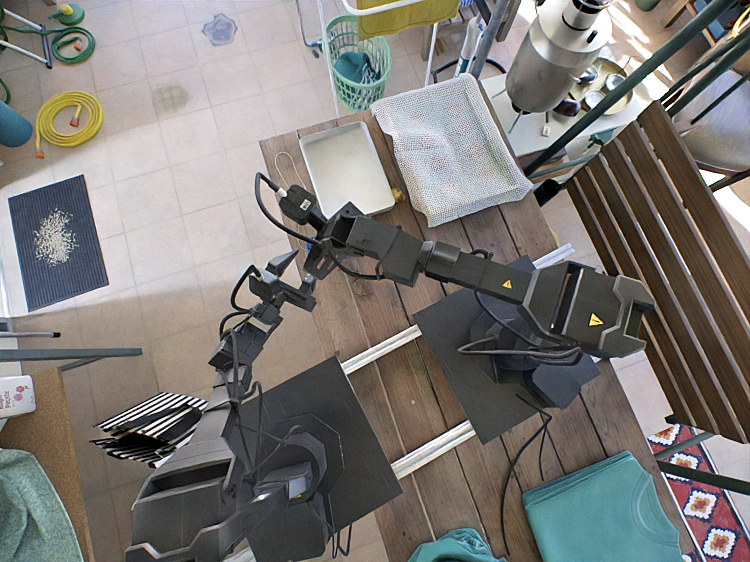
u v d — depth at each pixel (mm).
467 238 841
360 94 1657
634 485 699
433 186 842
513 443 739
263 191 1637
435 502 710
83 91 1711
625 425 755
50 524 1061
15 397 1075
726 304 739
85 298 1505
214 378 1458
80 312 1492
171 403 1334
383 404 746
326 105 1744
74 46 1729
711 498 1426
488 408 717
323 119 1727
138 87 1727
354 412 705
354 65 1627
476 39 1263
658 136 757
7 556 1024
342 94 1637
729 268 704
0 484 1038
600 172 982
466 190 843
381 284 799
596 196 1037
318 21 1847
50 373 1155
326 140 866
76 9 1786
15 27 1774
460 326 749
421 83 1791
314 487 600
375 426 736
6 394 1052
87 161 1636
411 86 1785
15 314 1480
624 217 952
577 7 776
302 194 429
